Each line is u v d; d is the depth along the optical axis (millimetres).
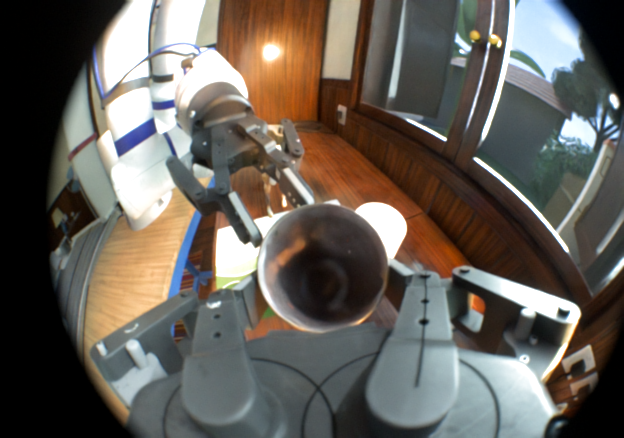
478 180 291
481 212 276
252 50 534
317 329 69
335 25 533
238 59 532
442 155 362
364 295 108
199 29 602
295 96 829
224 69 116
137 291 145
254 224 98
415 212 424
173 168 82
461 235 350
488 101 209
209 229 1186
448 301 57
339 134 806
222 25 346
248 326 64
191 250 1006
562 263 122
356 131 663
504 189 238
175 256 240
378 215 224
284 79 731
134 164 106
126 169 95
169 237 258
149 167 131
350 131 705
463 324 50
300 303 118
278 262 108
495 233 264
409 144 417
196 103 99
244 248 289
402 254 324
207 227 1196
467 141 289
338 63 631
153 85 147
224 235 301
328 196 428
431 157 365
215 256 264
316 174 498
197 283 737
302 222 114
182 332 576
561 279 121
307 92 843
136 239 219
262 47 547
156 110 190
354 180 496
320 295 131
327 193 437
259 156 140
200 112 98
